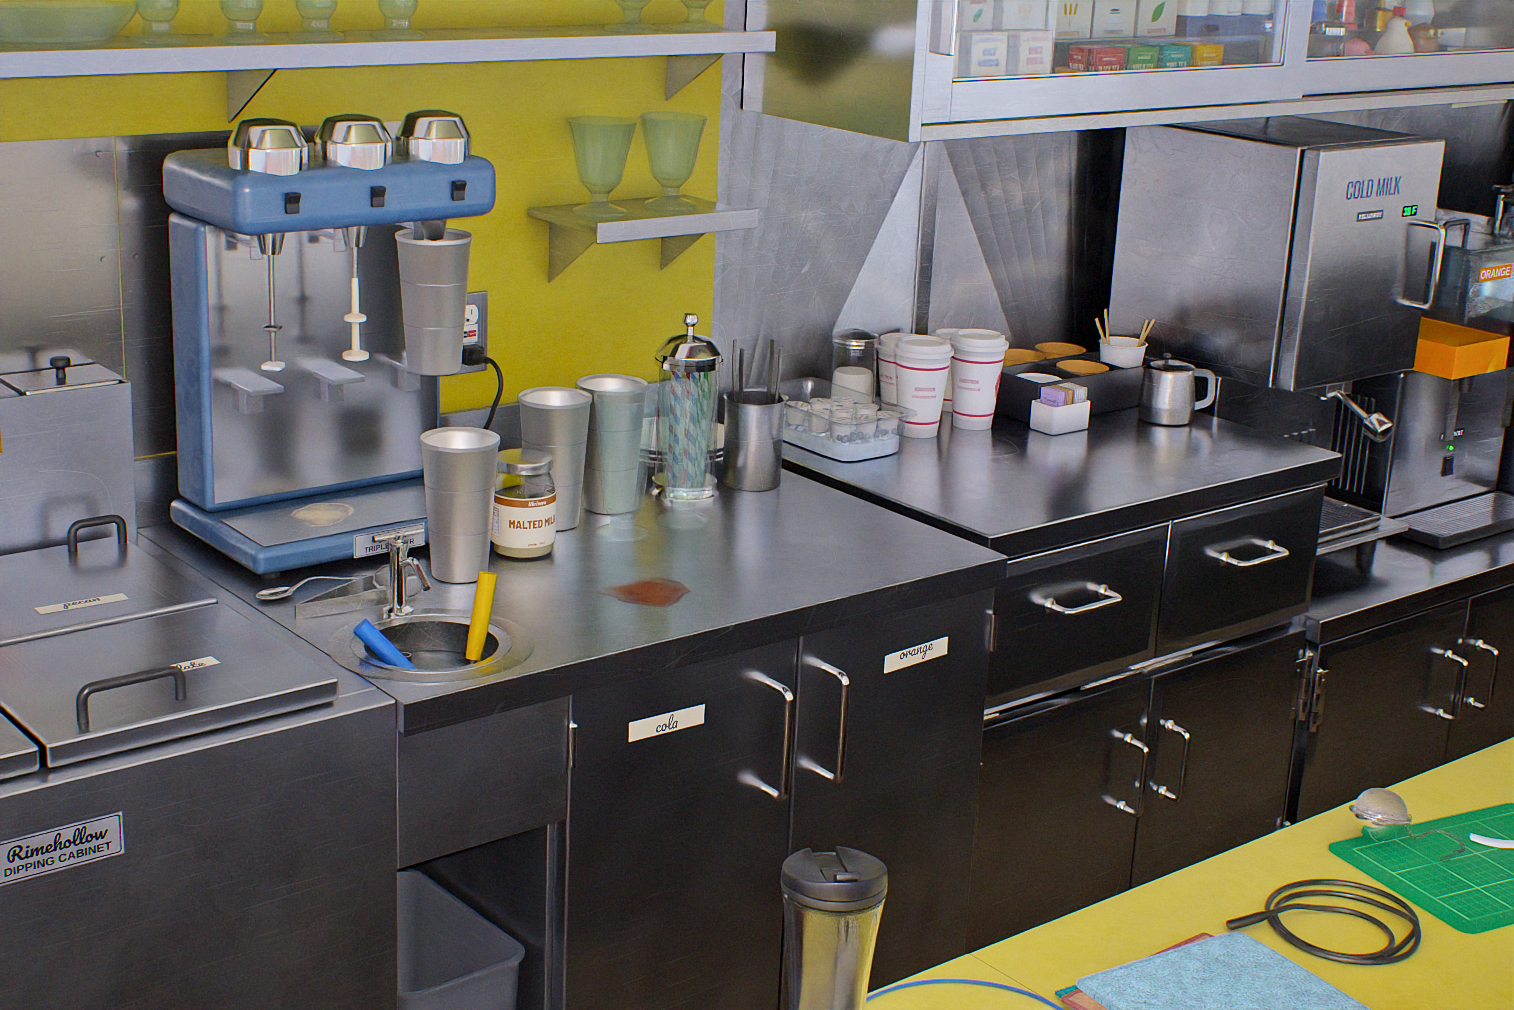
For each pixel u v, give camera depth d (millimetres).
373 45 2573
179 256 2610
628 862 2523
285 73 2720
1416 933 1754
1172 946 1718
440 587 2581
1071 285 3769
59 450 2564
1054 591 2998
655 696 2482
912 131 2929
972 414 3369
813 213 3344
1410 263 3593
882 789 2775
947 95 2959
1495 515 3948
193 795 2123
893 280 3491
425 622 2470
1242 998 1636
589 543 2764
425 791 2306
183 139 2655
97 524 2564
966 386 3355
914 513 2979
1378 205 3493
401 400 2798
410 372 2737
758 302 3320
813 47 3053
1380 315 3577
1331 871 1874
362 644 2391
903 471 3143
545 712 2384
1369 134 3579
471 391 3025
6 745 2025
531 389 2814
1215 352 3586
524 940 2552
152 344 2699
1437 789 2050
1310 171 3382
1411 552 3791
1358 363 3573
